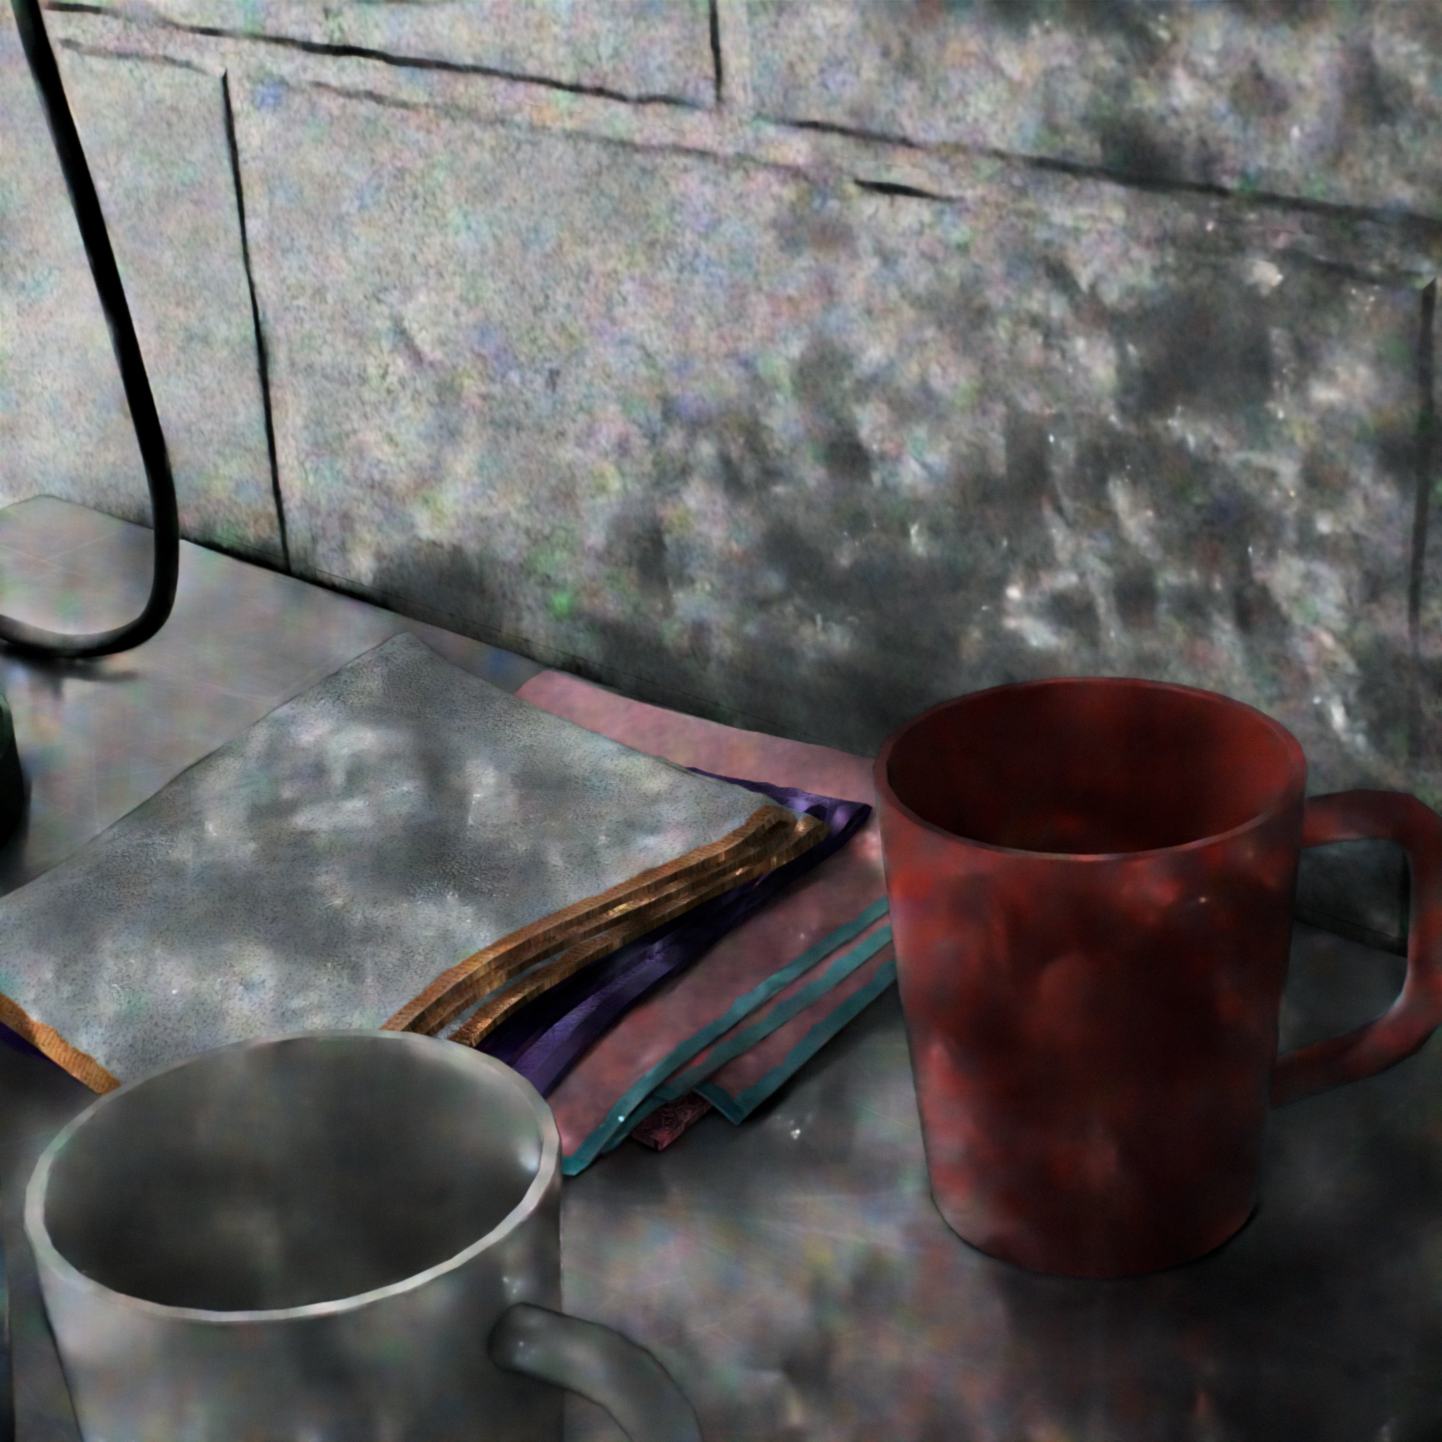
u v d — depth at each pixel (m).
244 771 0.739
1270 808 0.539
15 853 0.765
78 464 1.024
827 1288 0.574
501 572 0.882
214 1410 0.424
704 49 0.753
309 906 0.666
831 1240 0.588
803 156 0.742
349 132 0.862
